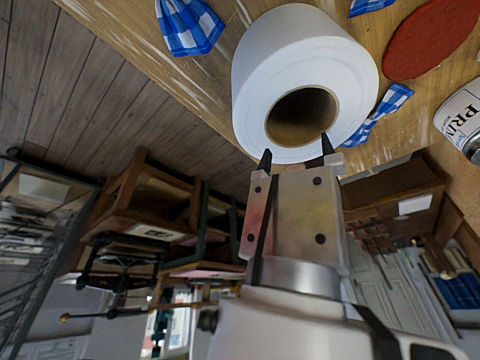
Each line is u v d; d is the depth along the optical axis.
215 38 0.215
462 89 0.283
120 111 1.272
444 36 0.217
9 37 0.901
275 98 0.174
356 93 0.174
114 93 1.163
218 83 0.263
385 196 0.990
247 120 0.193
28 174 1.564
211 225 2.757
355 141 0.364
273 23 0.174
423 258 2.946
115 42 0.216
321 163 0.320
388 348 0.072
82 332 3.172
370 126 0.326
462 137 0.286
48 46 0.940
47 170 1.580
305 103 0.259
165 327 2.798
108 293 3.434
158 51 0.226
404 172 0.979
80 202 2.040
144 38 0.215
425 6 0.195
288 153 0.241
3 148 1.496
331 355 0.067
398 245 1.908
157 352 2.487
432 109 0.322
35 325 2.826
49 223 1.632
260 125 0.199
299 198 0.127
